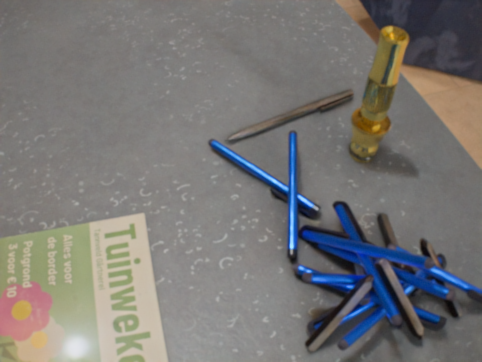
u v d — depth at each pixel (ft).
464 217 1.204
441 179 1.284
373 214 1.207
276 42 1.663
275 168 1.297
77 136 1.361
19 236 1.134
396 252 0.940
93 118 1.408
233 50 1.628
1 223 1.164
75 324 0.998
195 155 1.321
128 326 1.001
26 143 1.342
